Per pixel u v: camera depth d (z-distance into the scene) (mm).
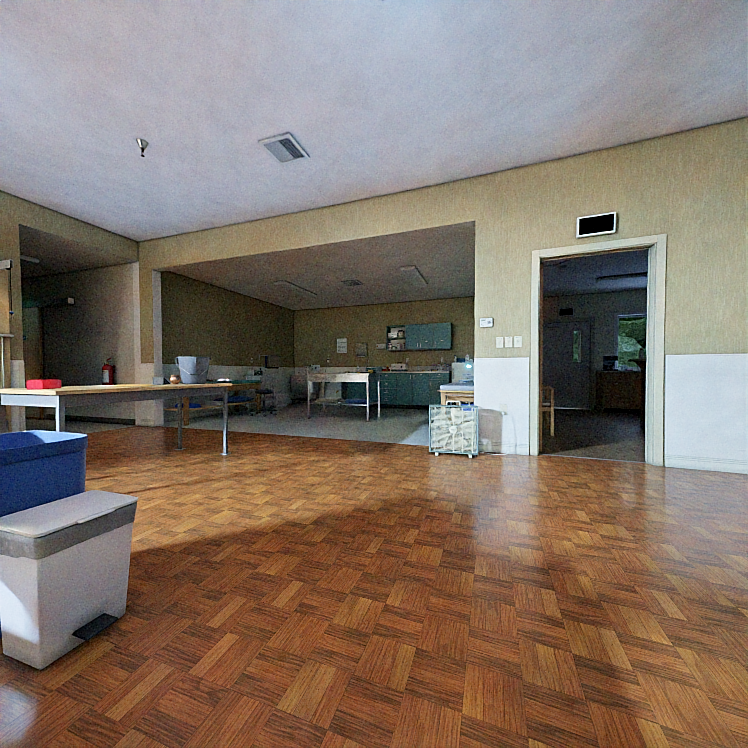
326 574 1430
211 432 4828
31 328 6342
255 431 4890
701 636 1124
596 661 1018
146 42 2207
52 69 2421
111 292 5685
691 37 2206
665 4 2011
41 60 2357
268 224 4571
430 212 3803
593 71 2414
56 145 3198
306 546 1658
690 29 2157
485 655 1031
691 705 898
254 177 3642
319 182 3728
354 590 1326
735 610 1249
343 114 2766
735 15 2091
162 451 3683
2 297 3965
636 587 1362
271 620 1173
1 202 4005
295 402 9587
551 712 868
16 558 1009
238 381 6557
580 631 1130
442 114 2770
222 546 1666
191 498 2302
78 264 5635
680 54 2315
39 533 967
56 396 2211
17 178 3750
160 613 1217
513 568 1476
